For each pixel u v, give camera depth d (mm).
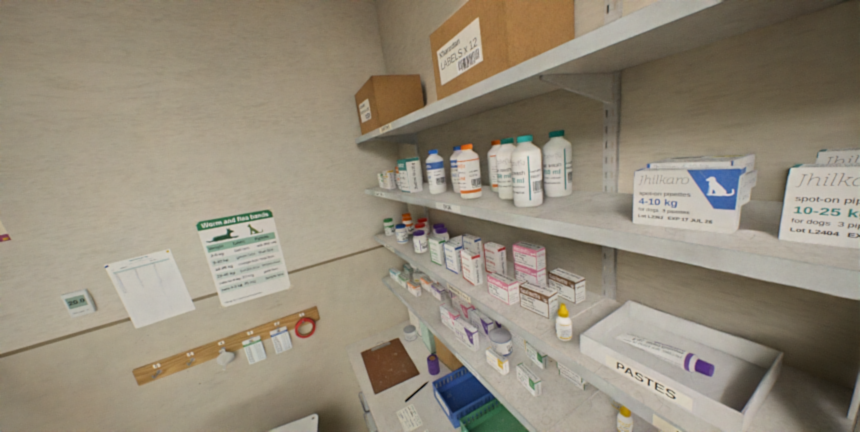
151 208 1135
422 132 1289
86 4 977
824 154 326
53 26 951
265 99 1256
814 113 366
